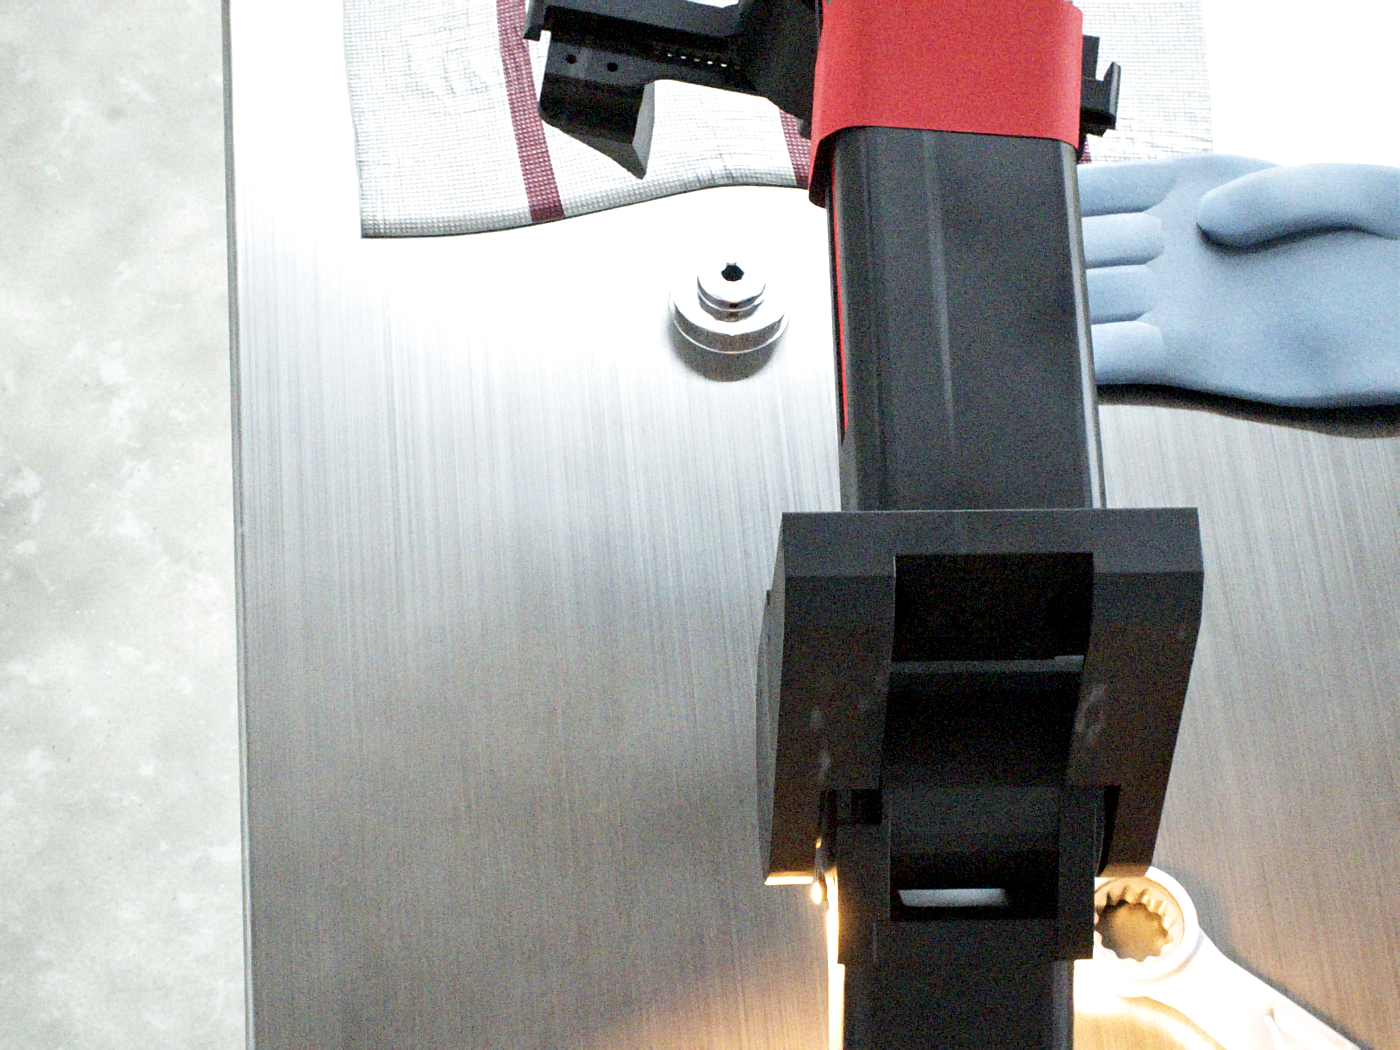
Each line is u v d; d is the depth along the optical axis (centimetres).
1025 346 66.7
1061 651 69.1
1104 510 64.7
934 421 65.9
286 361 107.0
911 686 69.4
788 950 97.5
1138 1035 96.6
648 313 108.3
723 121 111.9
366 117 111.6
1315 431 106.8
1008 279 67.3
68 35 218.8
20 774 192.7
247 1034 95.9
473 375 106.9
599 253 109.4
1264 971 97.7
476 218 109.7
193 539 200.6
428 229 109.4
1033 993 70.3
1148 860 70.3
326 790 99.6
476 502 104.6
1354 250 108.9
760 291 106.7
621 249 109.5
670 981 97.0
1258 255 108.9
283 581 103.0
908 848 69.4
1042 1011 70.4
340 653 101.9
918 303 67.0
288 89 112.2
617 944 97.5
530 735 100.7
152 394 205.5
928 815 69.0
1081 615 69.1
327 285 108.4
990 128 68.8
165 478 202.6
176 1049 184.8
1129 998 97.1
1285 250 108.8
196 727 194.5
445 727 100.7
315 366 106.9
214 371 206.5
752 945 97.6
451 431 105.9
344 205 110.0
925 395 66.1
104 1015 185.7
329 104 112.0
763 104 112.3
